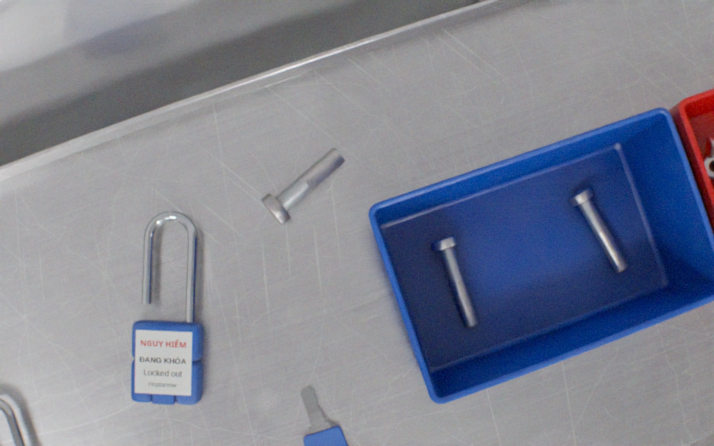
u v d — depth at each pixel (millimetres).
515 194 448
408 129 455
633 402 440
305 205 451
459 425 439
